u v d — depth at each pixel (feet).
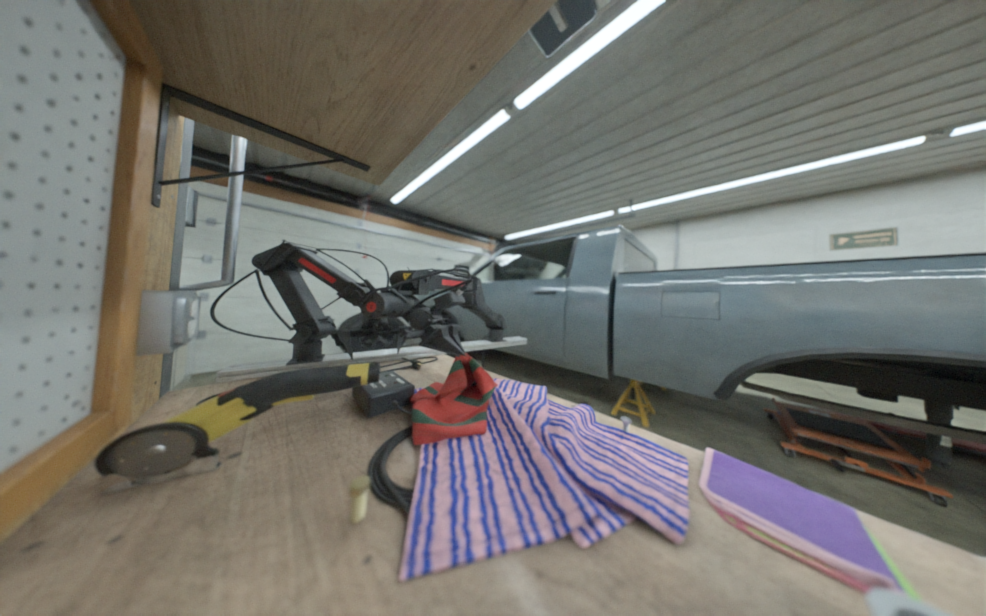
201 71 1.039
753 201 10.506
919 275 2.328
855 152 6.896
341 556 0.555
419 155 7.702
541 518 0.652
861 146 6.773
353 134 1.424
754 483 0.786
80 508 0.658
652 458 0.914
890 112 5.520
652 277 4.021
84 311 0.647
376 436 1.026
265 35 0.886
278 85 1.099
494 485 0.758
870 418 3.113
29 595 0.471
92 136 0.635
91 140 0.628
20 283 0.481
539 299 5.568
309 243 9.443
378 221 11.544
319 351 1.928
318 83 1.083
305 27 0.856
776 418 5.185
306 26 0.852
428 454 0.905
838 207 9.317
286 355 8.975
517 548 0.578
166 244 1.274
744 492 0.749
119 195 0.726
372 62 0.978
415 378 1.753
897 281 2.402
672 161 7.726
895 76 4.657
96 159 0.649
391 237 11.872
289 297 1.849
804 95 5.131
